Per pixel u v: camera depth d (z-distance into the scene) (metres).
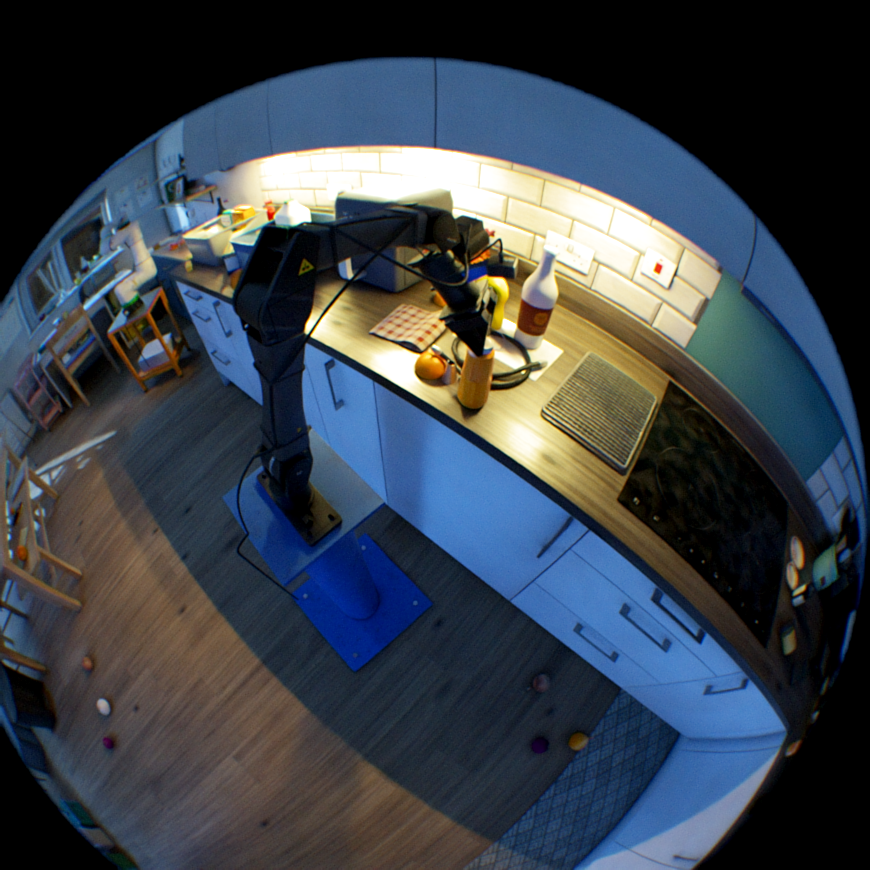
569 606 1.003
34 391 1.740
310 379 1.104
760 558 0.576
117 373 2.208
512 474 0.759
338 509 0.648
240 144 0.549
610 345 0.855
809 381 0.370
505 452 0.690
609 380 0.790
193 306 1.353
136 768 1.055
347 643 1.391
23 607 1.335
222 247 1.052
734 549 0.590
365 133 0.434
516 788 1.127
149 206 1.596
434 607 1.465
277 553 0.613
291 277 0.298
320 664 1.364
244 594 1.481
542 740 1.168
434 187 0.727
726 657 0.566
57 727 1.019
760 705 0.504
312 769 1.171
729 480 0.668
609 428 0.705
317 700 1.301
